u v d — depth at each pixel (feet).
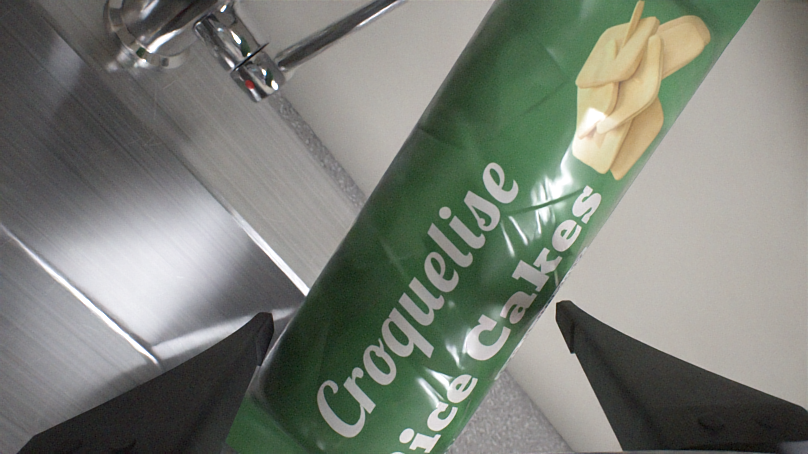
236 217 1.252
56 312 1.447
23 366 1.354
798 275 1.453
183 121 1.216
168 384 0.451
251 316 1.422
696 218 1.429
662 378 0.428
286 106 1.500
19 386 1.335
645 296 1.616
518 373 1.954
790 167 1.292
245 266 1.328
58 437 0.385
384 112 1.472
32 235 1.414
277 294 1.362
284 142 1.437
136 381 1.545
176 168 1.200
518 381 1.979
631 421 0.406
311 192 1.455
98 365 1.483
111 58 1.130
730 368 1.697
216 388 0.450
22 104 1.184
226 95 1.336
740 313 1.569
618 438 0.436
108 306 1.518
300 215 1.397
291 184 1.408
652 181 1.398
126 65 1.151
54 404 1.378
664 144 1.334
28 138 1.234
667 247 1.501
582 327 0.531
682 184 1.383
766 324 1.569
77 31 1.092
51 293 1.452
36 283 1.433
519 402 1.935
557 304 0.596
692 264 1.513
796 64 1.163
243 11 1.133
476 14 1.264
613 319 1.698
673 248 1.498
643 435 0.386
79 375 1.441
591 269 1.607
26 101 1.177
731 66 1.196
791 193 1.328
